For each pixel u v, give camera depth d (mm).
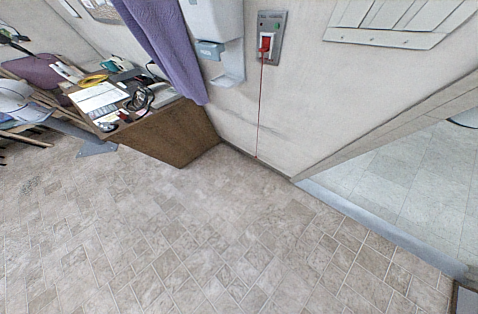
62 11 1200
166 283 792
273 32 292
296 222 931
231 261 830
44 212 1122
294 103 424
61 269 874
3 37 792
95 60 1734
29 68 1404
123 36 820
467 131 1283
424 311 656
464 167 1073
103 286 806
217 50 327
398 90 248
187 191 1135
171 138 928
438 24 168
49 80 1529
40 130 1827
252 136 850
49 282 838
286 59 328
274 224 934
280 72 367
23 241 996
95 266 869
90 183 1261
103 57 1763
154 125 768
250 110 616
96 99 847
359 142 381
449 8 157
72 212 1103
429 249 788
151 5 361
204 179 1192
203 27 301
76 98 878
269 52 326
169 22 407
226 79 487
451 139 1243
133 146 769
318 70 304
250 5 283
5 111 964
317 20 239
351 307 681
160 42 408
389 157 1180
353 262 783
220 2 256
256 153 1084
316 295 716
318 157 587
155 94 776
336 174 1123
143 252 895
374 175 1092
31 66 1405
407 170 1095
